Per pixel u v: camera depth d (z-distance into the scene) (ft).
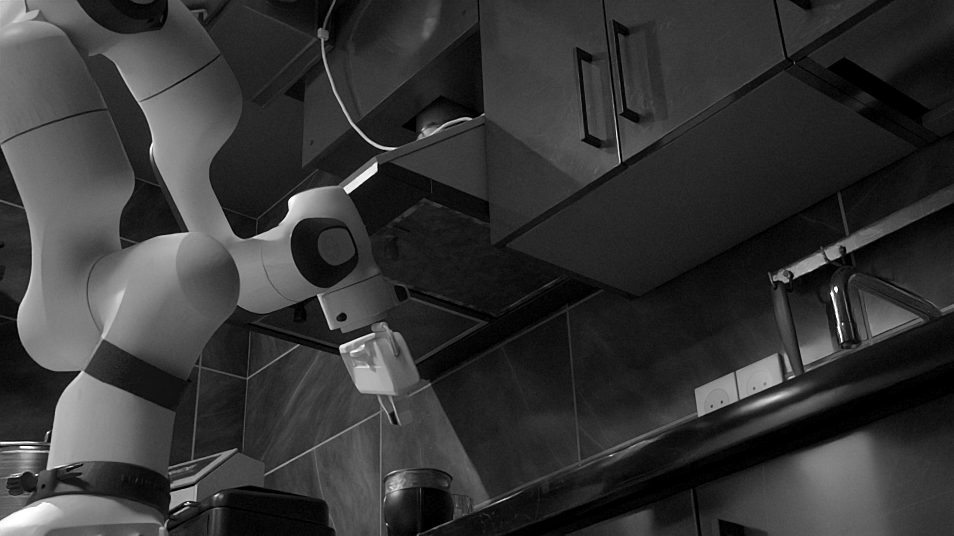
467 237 6.838
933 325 3.129
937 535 3.079
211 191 4.934
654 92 5.813
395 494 4.949
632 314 7.092
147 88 4.481
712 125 5.603
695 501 3.740
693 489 3.757
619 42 6.141
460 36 7.403
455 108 8.069
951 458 3.110
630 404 6.888
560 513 4.026
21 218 9.971
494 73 6.970
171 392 3.899
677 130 5.633
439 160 6.542
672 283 6.908
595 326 7.315
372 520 8.560
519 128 6.612
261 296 4.863
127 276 3.938
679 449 3.685
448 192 6.483
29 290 4.139
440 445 8.190
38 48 3.949
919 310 5.000
